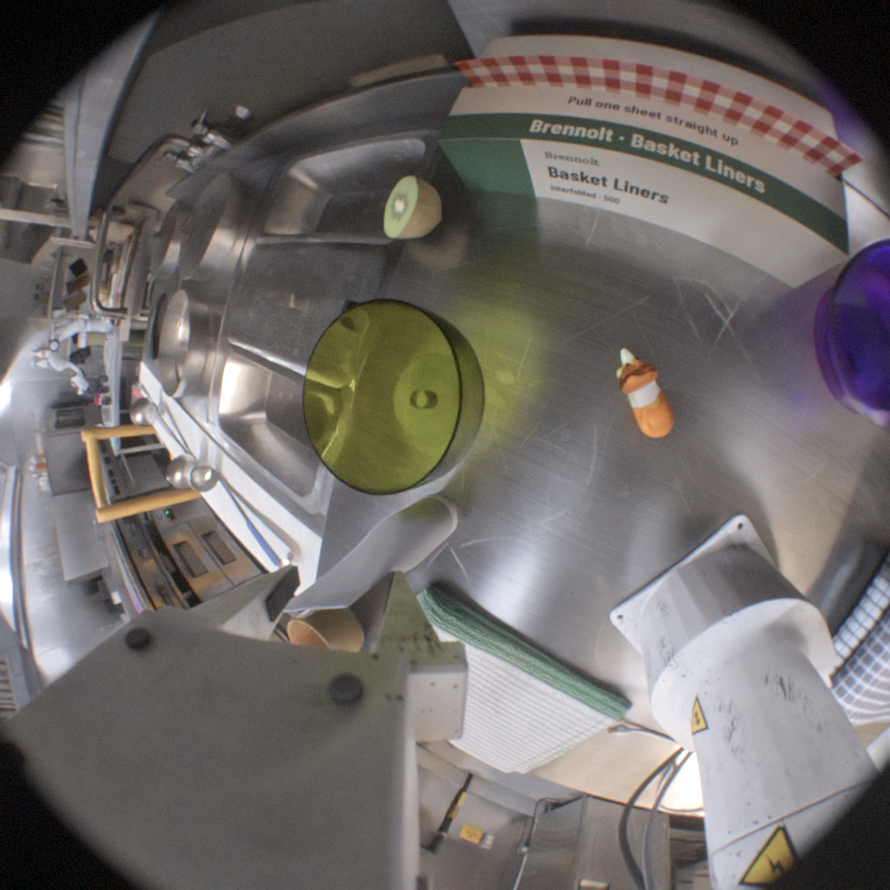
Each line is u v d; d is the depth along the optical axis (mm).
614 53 74
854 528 104
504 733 242
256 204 367
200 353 450
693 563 161
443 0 80
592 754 220
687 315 152
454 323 218
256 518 445
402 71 186
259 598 91
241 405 495
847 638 88
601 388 185
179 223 457
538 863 793
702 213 111
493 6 71
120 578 1475
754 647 89
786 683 60
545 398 201
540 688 216
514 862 885
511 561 228
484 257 200
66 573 1233
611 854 643
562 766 237
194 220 386
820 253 69
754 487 147
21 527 1176
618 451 186
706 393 155
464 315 214
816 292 100
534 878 687
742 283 129
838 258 60
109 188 302
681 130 80
